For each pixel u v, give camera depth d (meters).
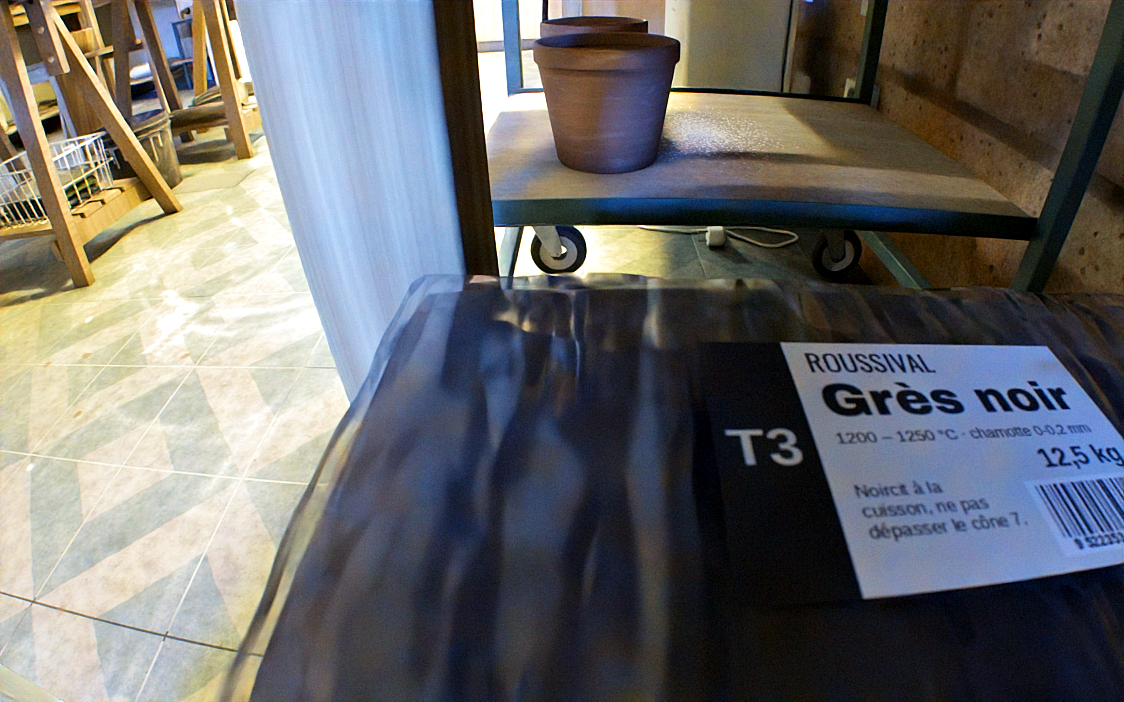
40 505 0.563
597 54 0.428
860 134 0.646
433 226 0.196
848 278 0.968
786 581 0.085
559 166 0.532
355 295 0.214
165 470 0.626
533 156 0.559
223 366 0.801
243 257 1.103
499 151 0.577
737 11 0.952
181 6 3.045
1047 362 0.126
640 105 0.467
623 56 0.428
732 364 0.130
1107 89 0.334
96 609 0.461
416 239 0.199
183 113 1.707
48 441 0.657
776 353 0.133
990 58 0.568
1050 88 0.475
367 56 0.159
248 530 0.561
